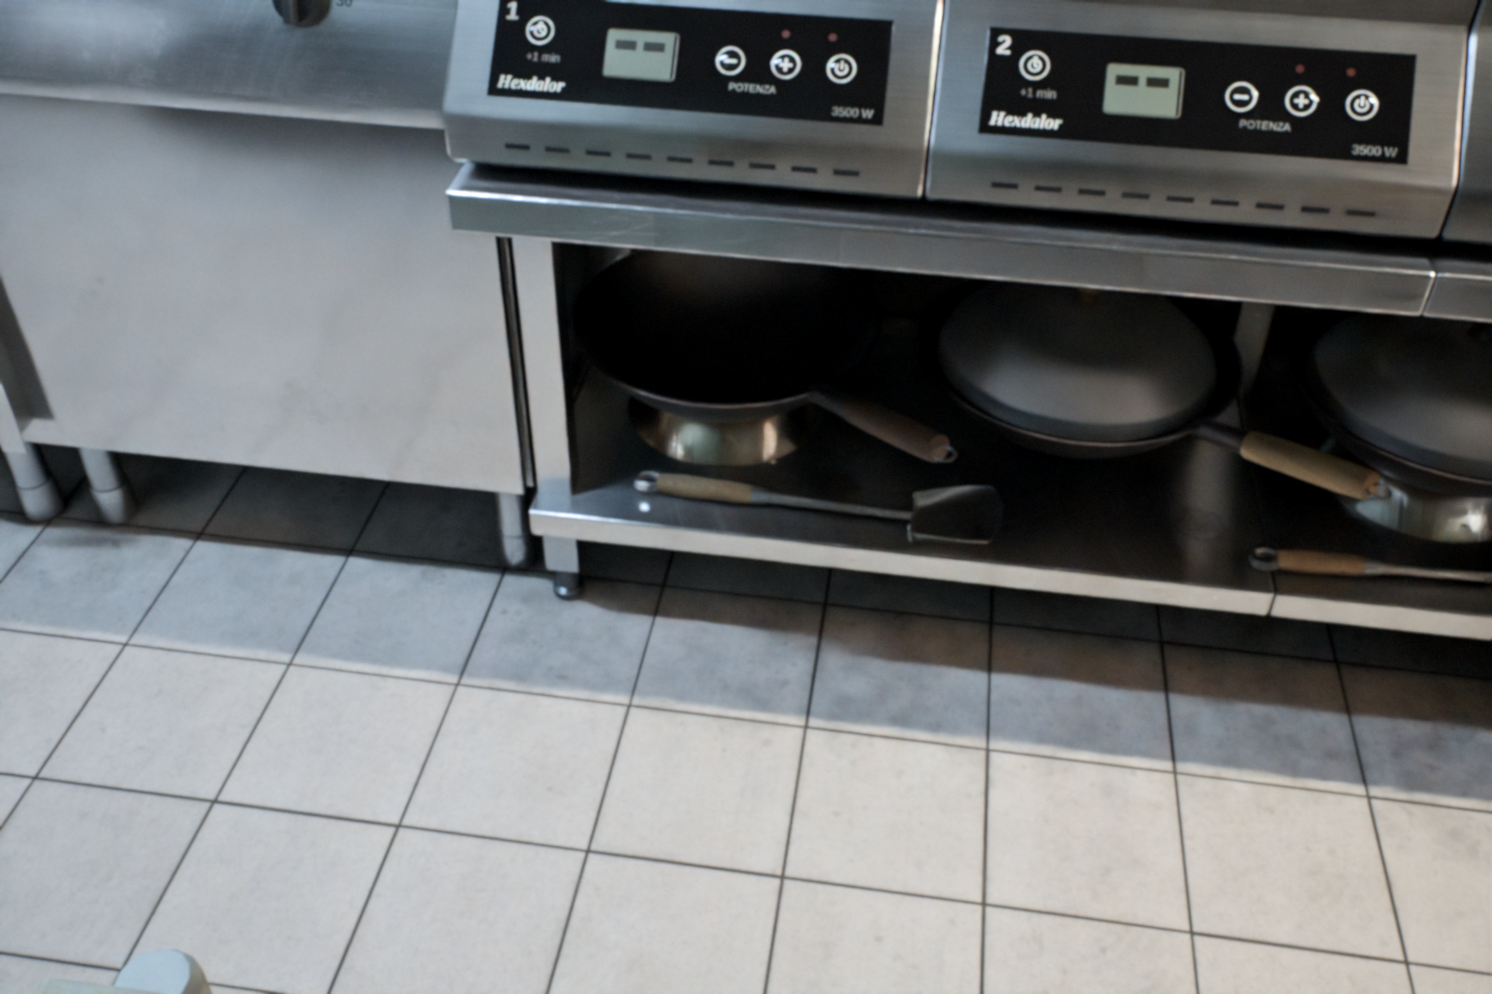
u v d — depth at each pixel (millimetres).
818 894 1427
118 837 1471
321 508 1875
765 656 1678
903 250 1203
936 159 1171
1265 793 1531
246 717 1597
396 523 1854
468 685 1640
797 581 1777
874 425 1482
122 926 1392
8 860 1449
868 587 1770
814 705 1620
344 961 1365
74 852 1457
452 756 1557
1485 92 1126
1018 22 1168
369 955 1369
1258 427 1748
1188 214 1168
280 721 1593
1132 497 1643
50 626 1704
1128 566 1552
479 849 1464
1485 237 1143
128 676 1643
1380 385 1535
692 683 1644
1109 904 1422
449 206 1243
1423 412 1502
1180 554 1568
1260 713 1618
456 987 1344
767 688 1639
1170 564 1555
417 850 1462
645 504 1624
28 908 1406
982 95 1165
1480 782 1546
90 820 1487
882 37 1178
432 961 1365
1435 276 1150
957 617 1732
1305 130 1137
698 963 1366
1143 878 1446
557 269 1463
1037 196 1178
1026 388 1542
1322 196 1141
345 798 1512
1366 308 1172
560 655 1676
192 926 1392
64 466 1937
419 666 1660
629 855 1463
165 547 1813
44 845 1463
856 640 1700
